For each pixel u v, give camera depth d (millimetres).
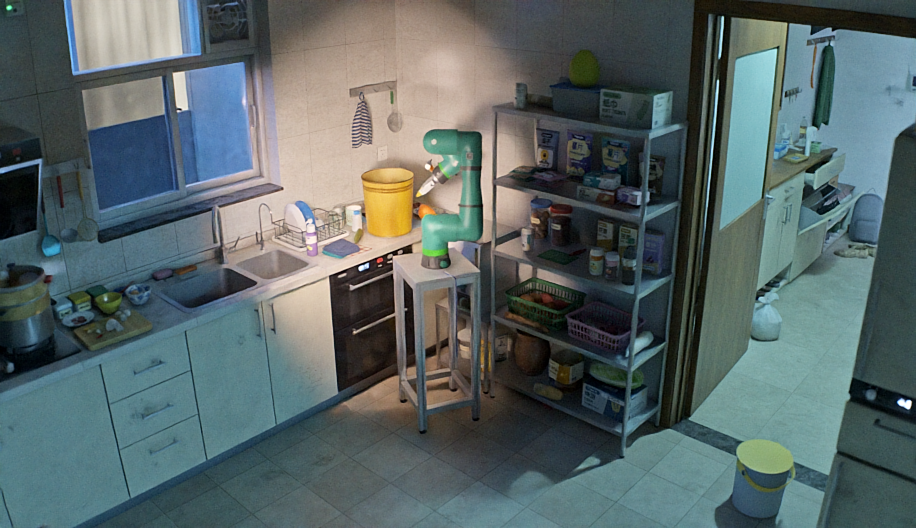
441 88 4550
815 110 6407
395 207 4275
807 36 5929
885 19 2807
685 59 3464
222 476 3726
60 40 3199
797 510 3442
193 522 3406
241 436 3797
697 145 3544
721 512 3457
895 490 2594
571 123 3525
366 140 4654
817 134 6663
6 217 3009
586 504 3541
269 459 3863
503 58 4177
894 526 2627
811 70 6173
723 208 3898
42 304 3043
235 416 3741
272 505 3534
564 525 3411
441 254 3896
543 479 3719
